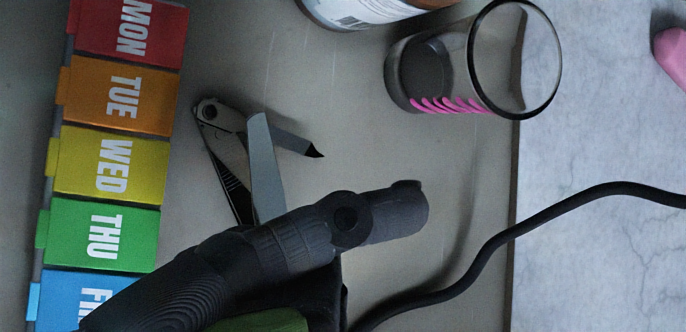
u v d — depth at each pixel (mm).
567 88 444
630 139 468
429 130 410
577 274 449
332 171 384
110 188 310
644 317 475
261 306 222
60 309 301
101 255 309
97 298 308
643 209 474
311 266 236
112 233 310
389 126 399
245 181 357
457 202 418
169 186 347
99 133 308
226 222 360
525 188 430
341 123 386
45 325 299
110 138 310
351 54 388
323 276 244
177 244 349
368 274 394
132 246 314
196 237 353
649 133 476
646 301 476
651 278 478
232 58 360
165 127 320
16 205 318
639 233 472
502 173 432
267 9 368
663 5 482
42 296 298
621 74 464
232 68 360
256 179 331
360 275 392
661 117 481
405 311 398
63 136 302
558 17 441
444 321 415
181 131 350
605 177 458
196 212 353
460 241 419
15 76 317
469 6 421
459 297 419
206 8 354
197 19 353
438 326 413
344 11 348
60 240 301
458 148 418
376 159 395
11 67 316
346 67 387
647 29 475
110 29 309
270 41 369
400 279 402
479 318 425
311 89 379
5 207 316
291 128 374
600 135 456
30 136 320
